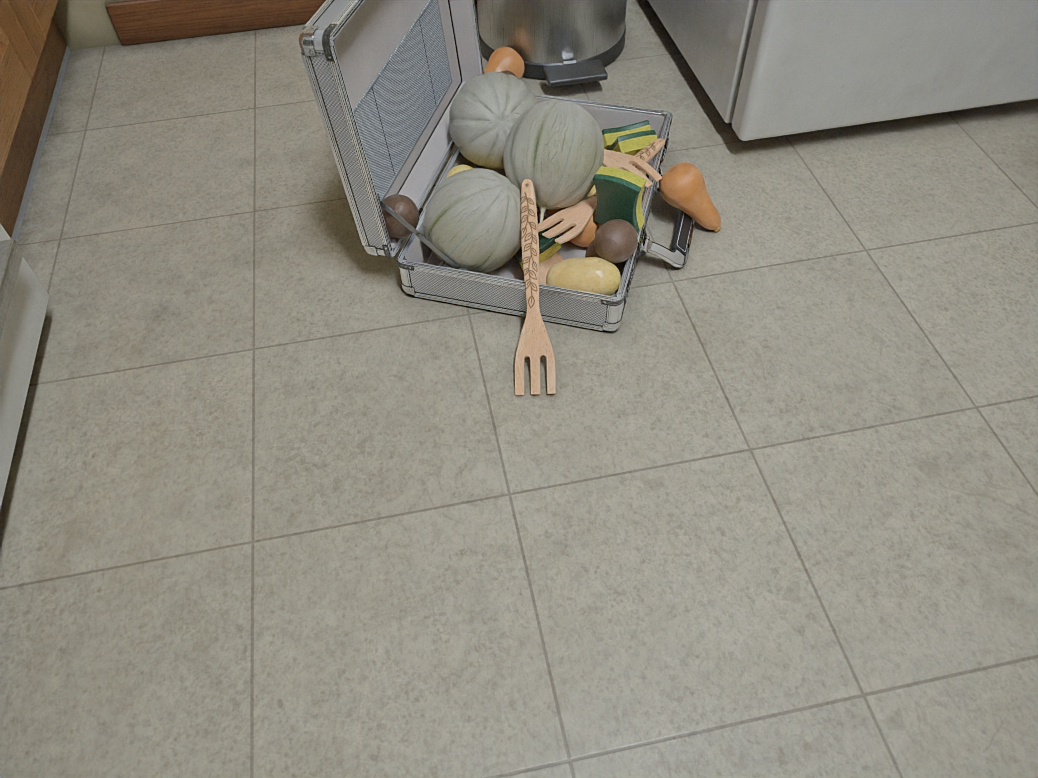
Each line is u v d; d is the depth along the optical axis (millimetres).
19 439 1029
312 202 1312
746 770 765
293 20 1665
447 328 1131
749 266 1194
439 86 1281
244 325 1144
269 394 1065
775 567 894
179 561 916
